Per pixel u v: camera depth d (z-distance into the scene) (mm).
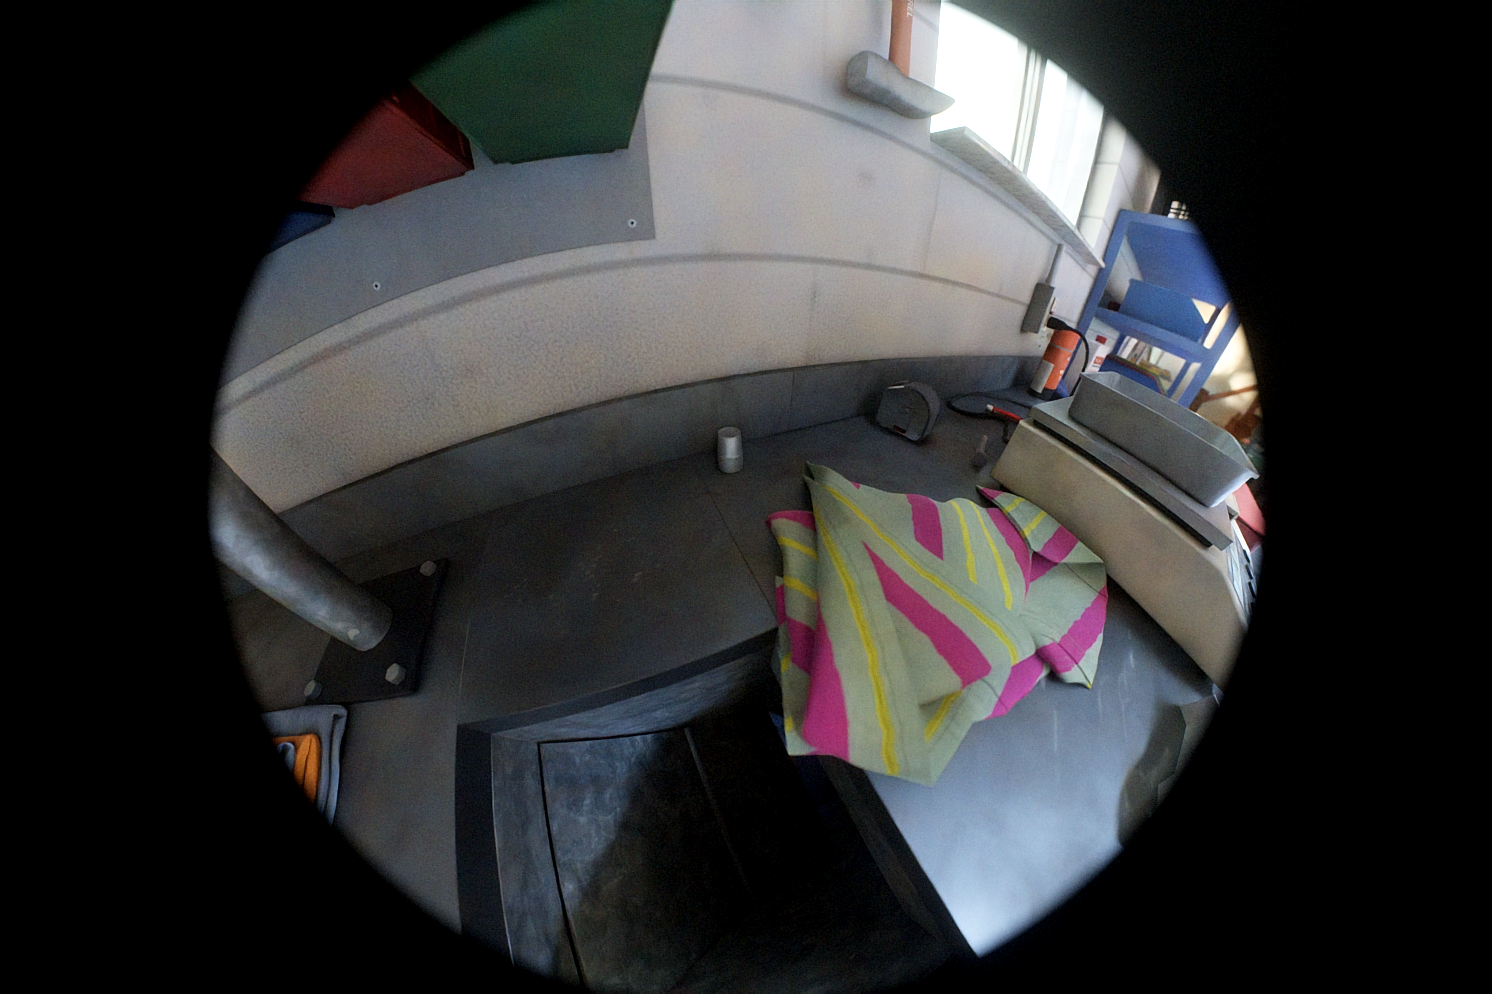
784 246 257
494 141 94
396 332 159
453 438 237
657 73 121
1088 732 105
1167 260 416
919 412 358
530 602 207
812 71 143
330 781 69
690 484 320
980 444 363
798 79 146
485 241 156
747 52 123
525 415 261
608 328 248
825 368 361
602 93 80
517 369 232
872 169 222
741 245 243
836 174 218
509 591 213
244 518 66
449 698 140
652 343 274
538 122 90
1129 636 143
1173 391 777
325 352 130
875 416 445
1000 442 393
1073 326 627
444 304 169
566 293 213
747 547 254
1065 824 72
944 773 114
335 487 188
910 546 212
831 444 379
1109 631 152
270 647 116
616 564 240
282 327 97
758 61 130
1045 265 407
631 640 190
